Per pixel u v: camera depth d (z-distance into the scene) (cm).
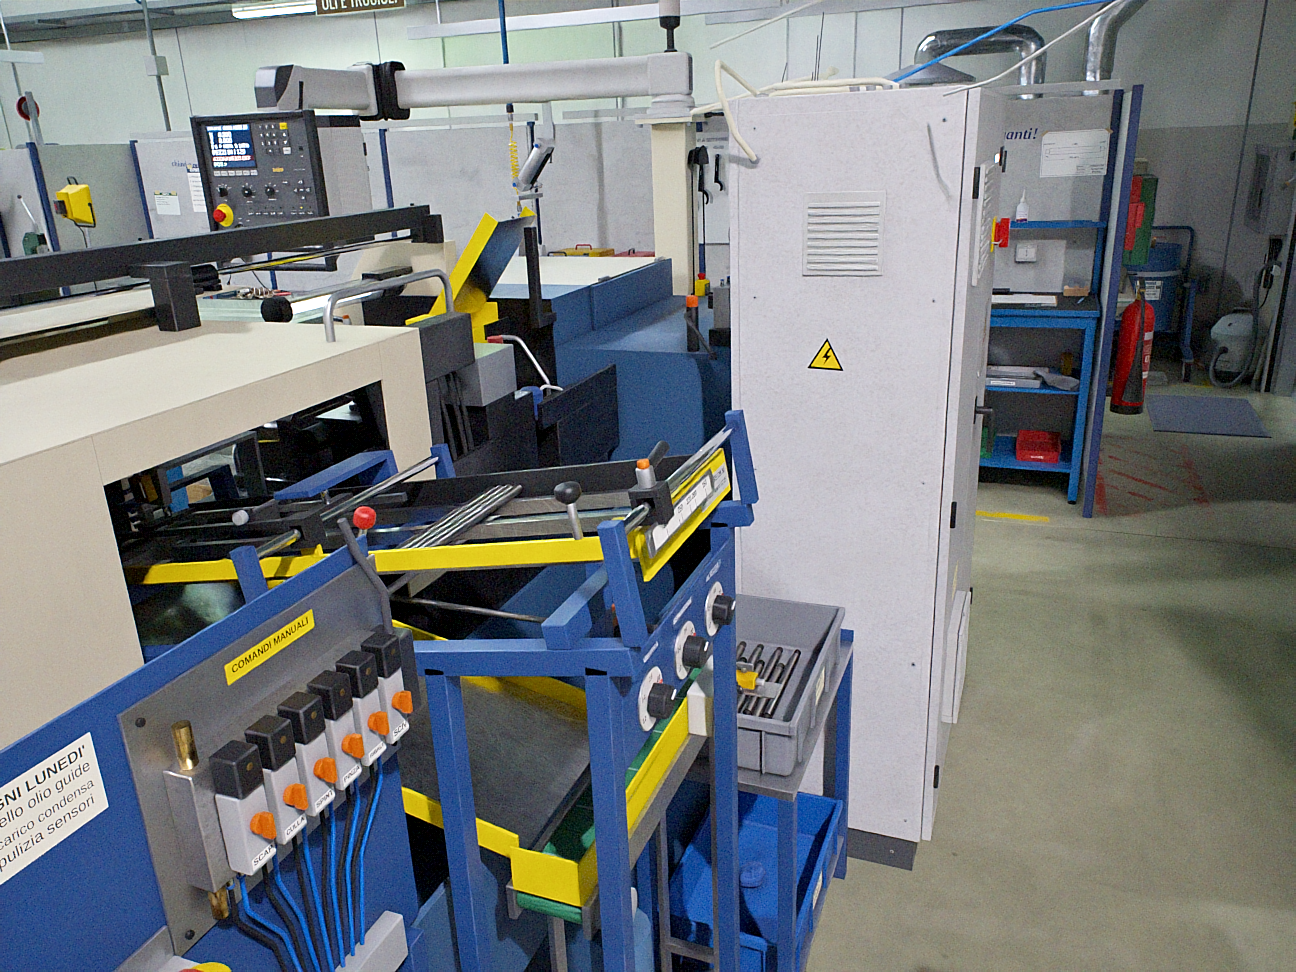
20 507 110.0
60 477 114.2
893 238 203.8
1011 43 692.1
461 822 122.4
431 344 180.8
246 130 302.6
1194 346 759.8
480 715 160.7
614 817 112.9
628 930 119.6
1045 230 501.3
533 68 335.1
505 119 589.3
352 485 212.5
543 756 153.9
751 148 208.6
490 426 204.9
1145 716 313.6
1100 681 333.9
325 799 96.7
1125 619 374.0
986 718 315.8
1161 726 308.2
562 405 233.0
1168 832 263.0
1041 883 247.2
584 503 147.3
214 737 89.6
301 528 132.2
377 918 117.7
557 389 248.1
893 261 205.2
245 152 305.3
